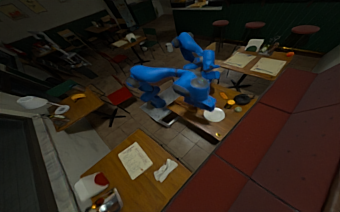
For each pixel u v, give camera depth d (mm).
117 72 2928
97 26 3421
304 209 479
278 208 558
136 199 702
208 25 2812
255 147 1004
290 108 1171
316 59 2083
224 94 1077
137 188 737
